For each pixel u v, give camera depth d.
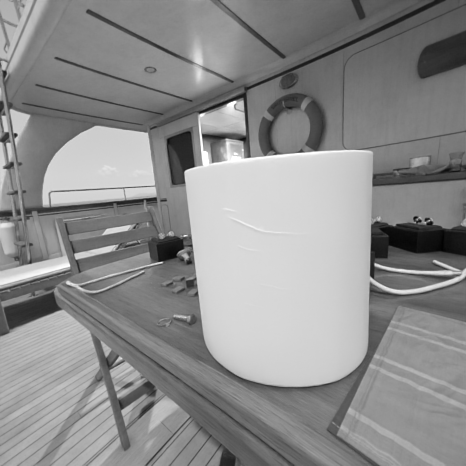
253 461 0.174
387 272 0.445
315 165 0.175
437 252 0.532
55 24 1.626
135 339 0.277
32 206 3.486
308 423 0.181
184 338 0.298
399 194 1.466
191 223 0.249
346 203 0.188
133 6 1.520
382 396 0.196
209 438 0.895
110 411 1.047
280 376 0.210
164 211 4.026
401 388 0.203
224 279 0.213
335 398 0.199
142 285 0.487
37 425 1.029
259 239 0.189
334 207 0.184
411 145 1.813
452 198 1.325
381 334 0.274
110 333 0.327
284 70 2.300
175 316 0.342
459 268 0.439
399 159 1.873
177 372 0.227
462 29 1.568
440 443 0.163
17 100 2.731
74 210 3.875
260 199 0.182
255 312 0.204
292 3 1.607
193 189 0.224
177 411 1.011
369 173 0.206
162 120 3.599
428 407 0.186
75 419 1.031
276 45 2.041
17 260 3.298
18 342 1.649
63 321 1.868
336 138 2.126
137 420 0.991
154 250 0.654
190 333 0.307
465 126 1.626
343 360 0.213
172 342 0.292
